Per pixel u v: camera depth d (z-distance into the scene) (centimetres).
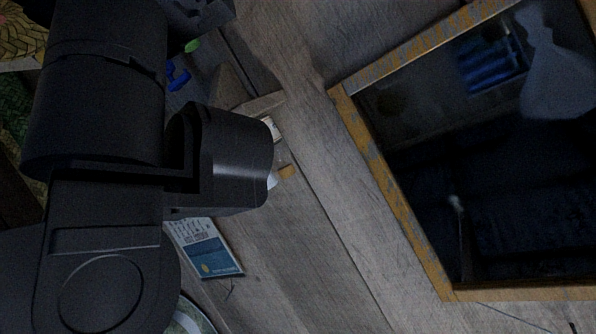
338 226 52.1
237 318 86.1
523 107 29.6
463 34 29.8
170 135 16.6
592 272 32.2
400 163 38.7
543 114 29.0
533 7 26.4
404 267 48.2
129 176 12.9
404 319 52.6
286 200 56.2
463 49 30.3
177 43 19.3
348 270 55.0
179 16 17.2
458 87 31.9
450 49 30.9
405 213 40.3
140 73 13.5
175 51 22.5
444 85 32.5
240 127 16.7
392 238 47.2
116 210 9.8
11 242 8.3
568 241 32.2
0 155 104.2
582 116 27.6
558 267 33.8
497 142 32.0
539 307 39.4
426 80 33.2
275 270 67.0
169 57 22.8
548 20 26.3
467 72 30.9
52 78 11.8
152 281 9.8
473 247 38.1
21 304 8.0
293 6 40.6
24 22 41.6
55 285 8.1
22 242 8.5
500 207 34.5
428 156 36.5
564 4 25.4
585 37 25.5
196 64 54.4
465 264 39.6
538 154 30.5
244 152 16.4
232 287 78.3
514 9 27.1
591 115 27.3
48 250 8.3
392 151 38.6
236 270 71.7
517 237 34.8
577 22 25.4
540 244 33.8
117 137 11.7
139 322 9.2
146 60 14.1
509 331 43.0
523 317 41.0
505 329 43.2
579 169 29.3
